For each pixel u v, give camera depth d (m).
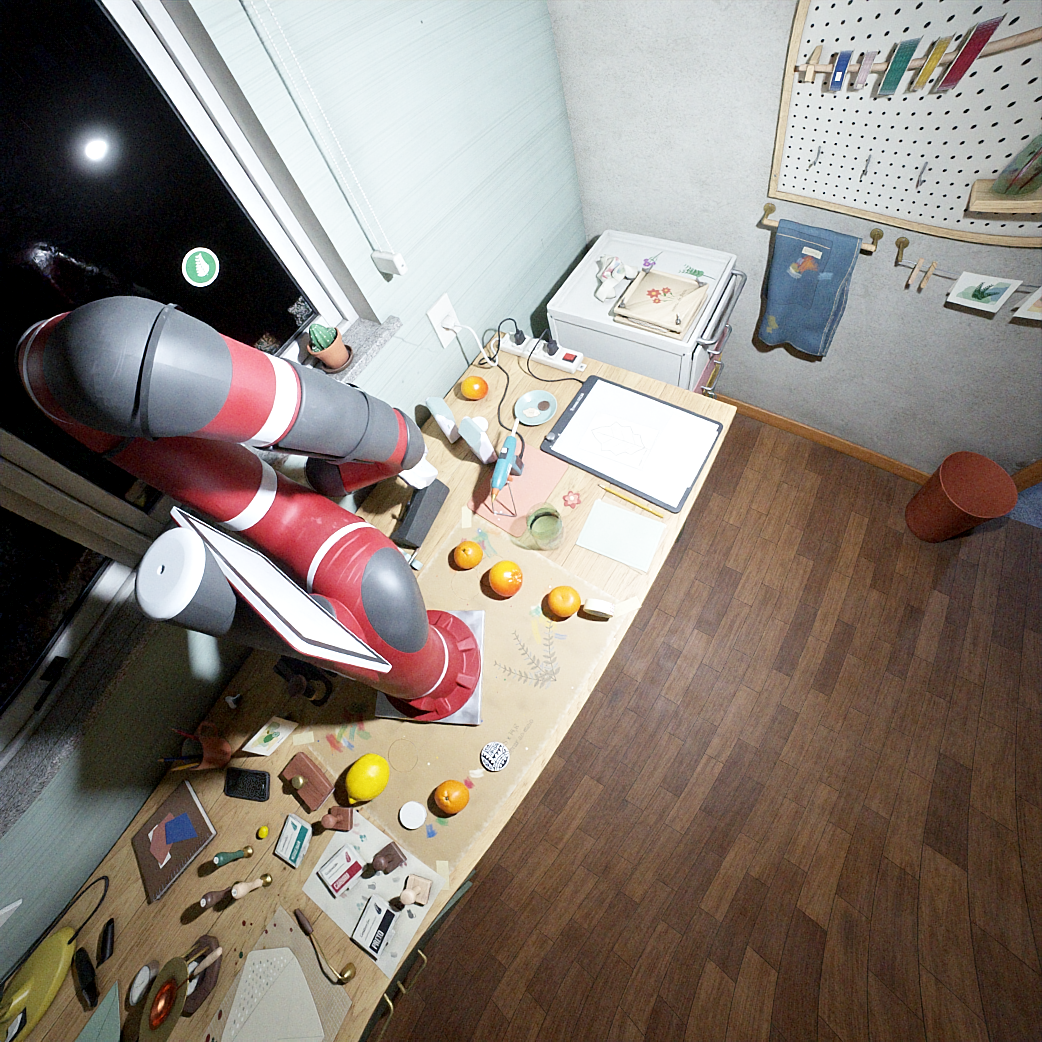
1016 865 0.855
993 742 0.948
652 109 1.002
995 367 0.909
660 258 1.206
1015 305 0.755
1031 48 0.563
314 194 0.705
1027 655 1.012
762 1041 0.824
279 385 0.381
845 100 0.709
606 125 1.114
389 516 1.050
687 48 0.826
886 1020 0.806
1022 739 0.938
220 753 0.810
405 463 0.620
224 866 0.712
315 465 0.664
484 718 0.766
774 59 0.743
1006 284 0.727
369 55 0.657
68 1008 0.661
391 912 0.605
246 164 0.655
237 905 0.668
